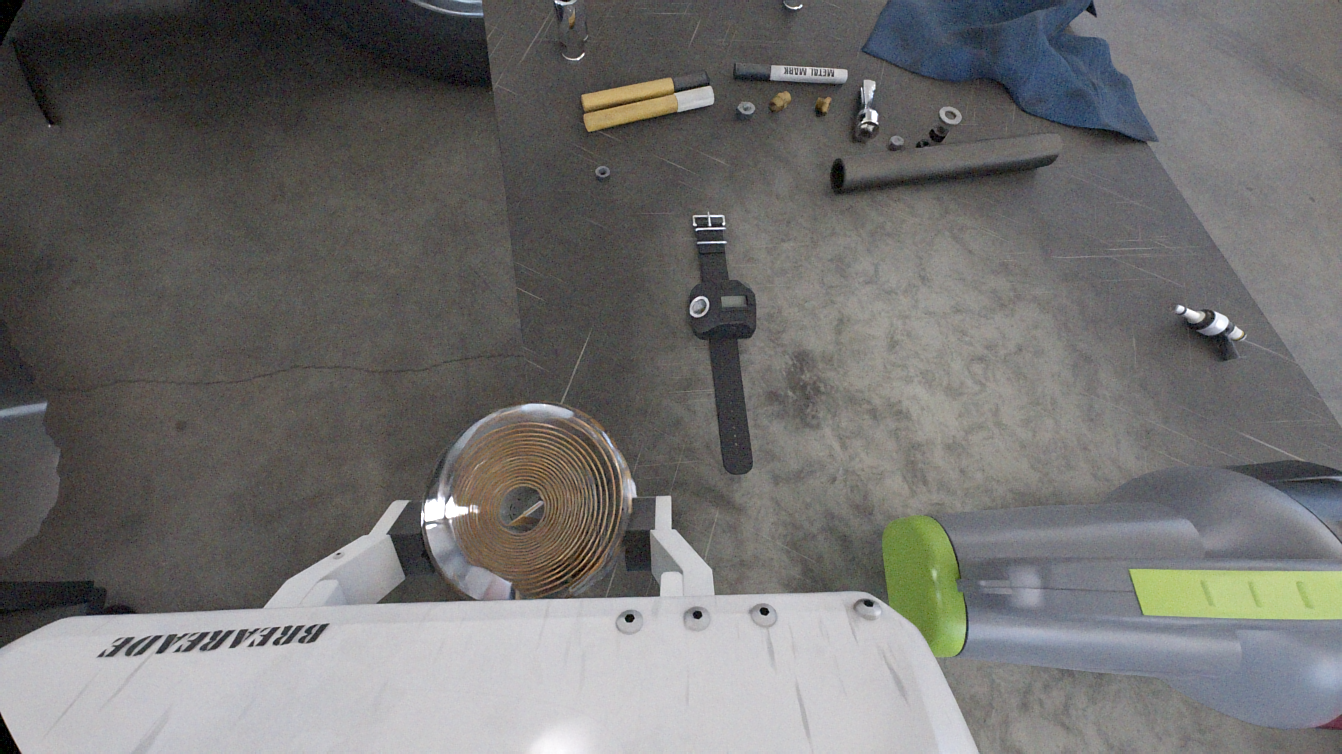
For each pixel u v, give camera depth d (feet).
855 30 1.918
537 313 1.390
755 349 1.409
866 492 1.294
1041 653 0.901
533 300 1.403
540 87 1.681
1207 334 1.532
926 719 0.295
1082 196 1.718
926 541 0.966
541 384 1.320
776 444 1.318
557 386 1.322
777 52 1.840
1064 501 1.332
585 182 1.561
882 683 0.323
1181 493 0.990
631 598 0.386
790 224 1.572
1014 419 1.403
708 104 1.695
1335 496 0.912
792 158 1.668
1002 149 1.623
